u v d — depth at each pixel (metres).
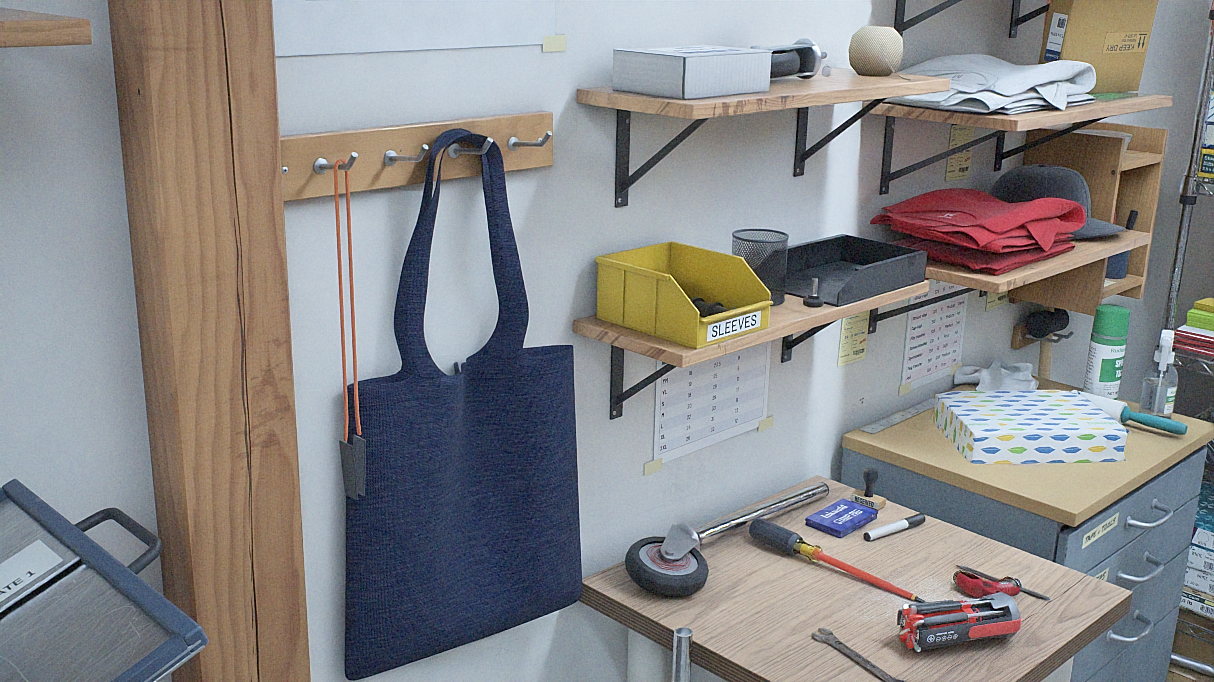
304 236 1.427
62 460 1.287
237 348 1.320
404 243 1.527
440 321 1.595
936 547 1.997
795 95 1.661
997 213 2.141
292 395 1.381
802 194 2.074
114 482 1.333
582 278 1.757
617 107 1.617
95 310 1.275
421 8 1.464
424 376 1.540
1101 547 2.129
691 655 1.670
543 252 1.693
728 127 1.903
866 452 2.264
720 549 1.973
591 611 1.938
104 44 1.220
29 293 1.224
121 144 1.253
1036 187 2.345
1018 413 2.248
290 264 1.422
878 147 2.199
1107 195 2.467
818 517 2.060
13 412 1.240
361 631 1.581
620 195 1.767
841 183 2.145
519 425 1.655
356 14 1.406
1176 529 2.381
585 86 1.677
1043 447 2.175
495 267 1.599
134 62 1.197
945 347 2.527
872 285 1.904
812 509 2.122
